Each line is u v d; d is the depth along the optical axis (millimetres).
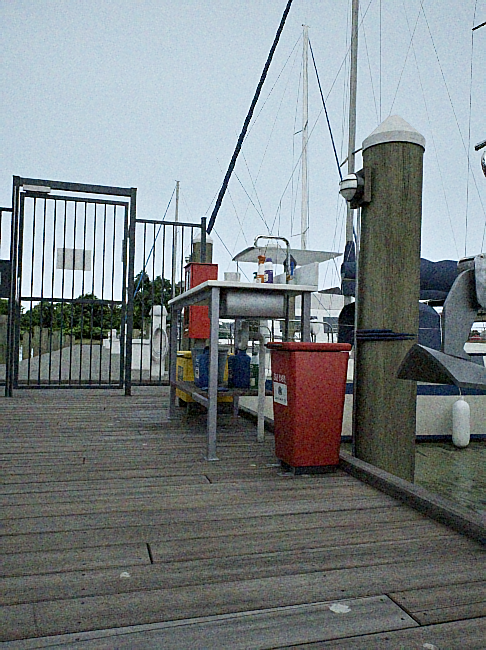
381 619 1119
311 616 1126
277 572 1339
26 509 1783
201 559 1409
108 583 1257
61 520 1683
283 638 1039
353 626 1089
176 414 4167
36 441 2951
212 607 1154
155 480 2194
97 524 1655
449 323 1678
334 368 2347
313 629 1074
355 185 2459
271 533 1613
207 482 2182
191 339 6978
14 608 1129
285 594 1222
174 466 2441
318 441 2338
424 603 1193
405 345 2410
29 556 1400
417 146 2456
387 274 2417
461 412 6795
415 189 2446
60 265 5315
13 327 5145
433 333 7524
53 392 5606
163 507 1840
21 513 1741
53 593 1201
